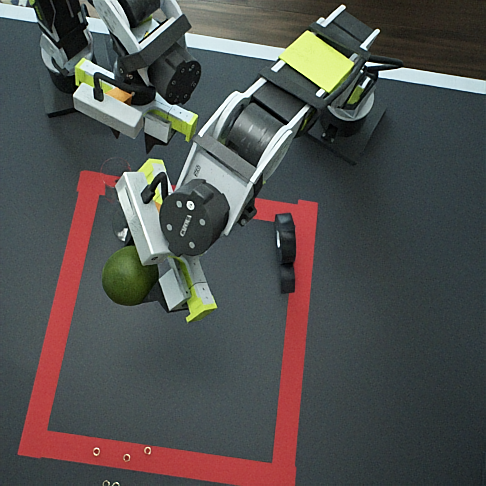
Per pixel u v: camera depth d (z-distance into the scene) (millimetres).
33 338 1000
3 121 1112
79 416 968
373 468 974
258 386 1000
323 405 998
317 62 657
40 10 902
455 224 1109
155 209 595
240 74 1174
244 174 545
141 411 977
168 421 975
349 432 988
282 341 1025
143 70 700
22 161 1091
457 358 1036
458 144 1159
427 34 2147
